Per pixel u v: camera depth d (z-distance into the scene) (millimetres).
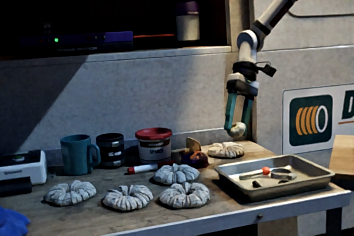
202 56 1303
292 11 1311
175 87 1298
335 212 1052
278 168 1056
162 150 1182
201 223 835
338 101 1420
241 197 927
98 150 1114
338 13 1359
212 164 1160
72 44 1271
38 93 1183
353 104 1441
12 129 1182
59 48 1261
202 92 1327
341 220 1402
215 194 951
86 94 1223
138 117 1282
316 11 1335
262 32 1095
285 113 1369
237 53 1335
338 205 927
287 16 1312
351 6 1369
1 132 1175
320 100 1399
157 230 810
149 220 838
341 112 1433
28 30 1487
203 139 1347
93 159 1255
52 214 889
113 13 1560
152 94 1281
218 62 1322
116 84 1242
